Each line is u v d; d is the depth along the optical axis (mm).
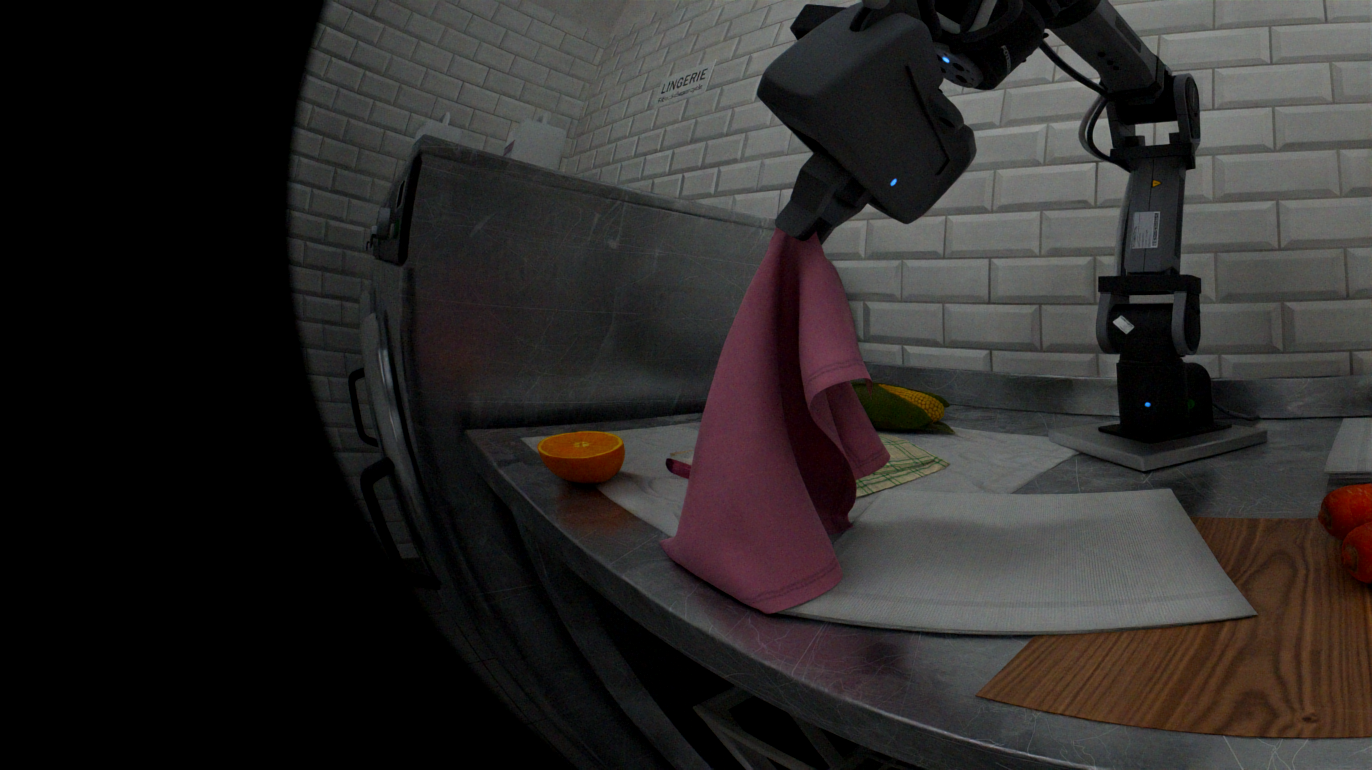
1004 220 750
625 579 97
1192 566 240
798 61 171
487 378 176
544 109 801
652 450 265
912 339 724
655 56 931
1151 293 597
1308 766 89
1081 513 312
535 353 244
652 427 320
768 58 865
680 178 830
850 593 159
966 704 104
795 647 107
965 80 299
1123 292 569
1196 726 109
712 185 816
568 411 265
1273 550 266
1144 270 552
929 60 232
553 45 785
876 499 286
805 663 99
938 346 720
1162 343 519
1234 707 121
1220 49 780
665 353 419
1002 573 212
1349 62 762
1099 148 761
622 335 363
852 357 212
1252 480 406
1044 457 454
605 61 976
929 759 80
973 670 126
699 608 105
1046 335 713
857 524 240
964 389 686
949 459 418
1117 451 446
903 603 163
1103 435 503
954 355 715
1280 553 262
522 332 233
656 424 335
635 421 322
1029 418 632
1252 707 121
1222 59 776
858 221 769
